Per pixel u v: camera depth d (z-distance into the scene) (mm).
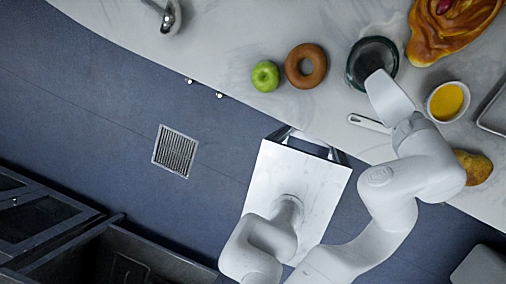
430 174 422
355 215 1788
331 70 723
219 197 1889
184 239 2073
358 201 1748
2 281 1263
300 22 690
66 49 1657
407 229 509
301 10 680
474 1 600
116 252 1938
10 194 1701
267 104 783
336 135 787
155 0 722
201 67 770
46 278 1656
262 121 1647
